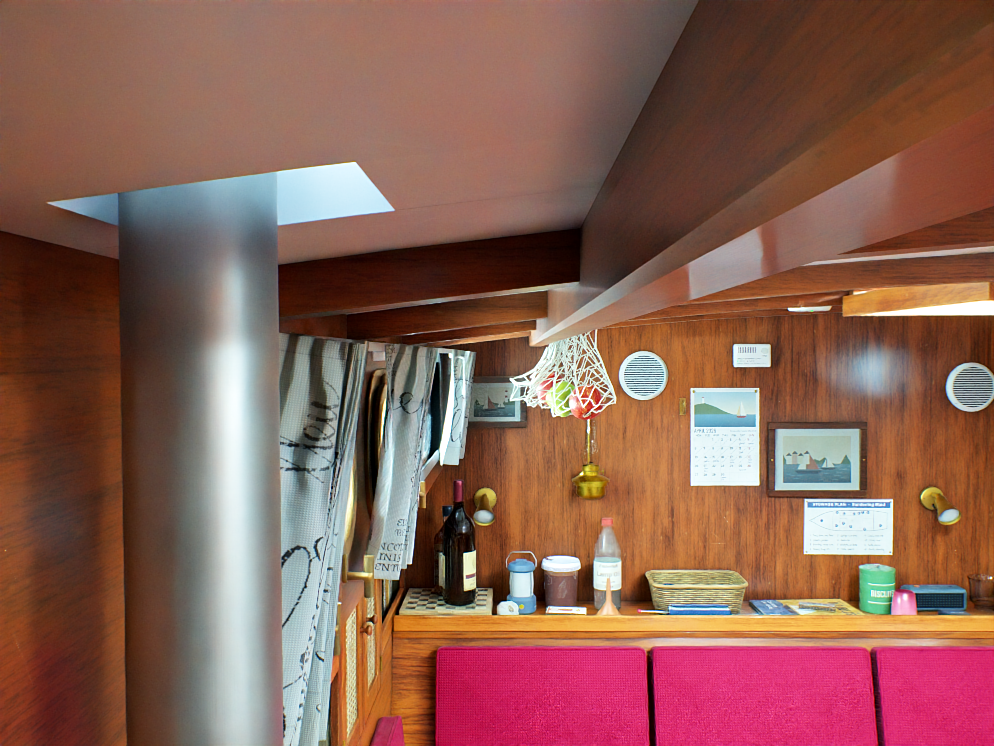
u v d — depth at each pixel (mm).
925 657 2522
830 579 2909
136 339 394
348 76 255
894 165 130
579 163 412
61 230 422
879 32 115
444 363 2913
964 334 2881
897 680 2507
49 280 447
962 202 162
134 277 394
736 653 2535
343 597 1210
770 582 2912
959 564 2900
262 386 409
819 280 1232
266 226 411
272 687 417
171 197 387
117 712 521
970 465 2891
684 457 2907
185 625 392
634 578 2920
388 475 1242
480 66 259
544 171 421
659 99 287
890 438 2894
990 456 2889
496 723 2493
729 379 2898
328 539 703
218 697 396
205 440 392
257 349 406
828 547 2906
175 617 392
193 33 212
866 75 119
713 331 2895
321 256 624
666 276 313
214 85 250
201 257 390
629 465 2911
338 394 648
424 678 2591
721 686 2508
